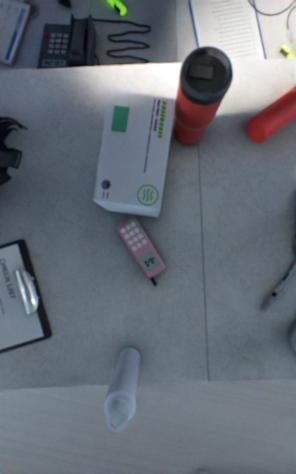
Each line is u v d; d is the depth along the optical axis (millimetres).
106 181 361
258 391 1496
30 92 499
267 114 440
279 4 762
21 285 467
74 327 480
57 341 479
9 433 1494
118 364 415
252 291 481
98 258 485
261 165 490
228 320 479
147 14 763
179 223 487
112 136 363
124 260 484
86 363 477
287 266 482
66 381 476
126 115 363
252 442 1484
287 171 489
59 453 1488
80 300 482
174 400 1497
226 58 320
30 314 477
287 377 474
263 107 495
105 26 762
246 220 486
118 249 485
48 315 481
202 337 478
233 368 475
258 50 752
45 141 494
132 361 422
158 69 499
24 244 483
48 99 498
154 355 477
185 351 477
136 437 1489
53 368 477
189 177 490
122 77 499
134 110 363
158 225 487
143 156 361
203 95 319
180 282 482
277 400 1493
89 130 495
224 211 487
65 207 489
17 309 477
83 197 490
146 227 487
